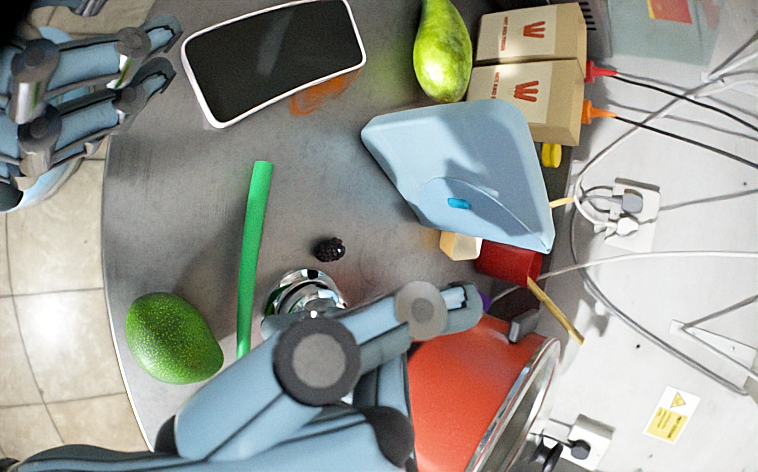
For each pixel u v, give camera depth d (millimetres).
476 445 211
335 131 227
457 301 97
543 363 268
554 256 503
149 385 145
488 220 263
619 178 427
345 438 58
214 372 164
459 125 175
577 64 254
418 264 372
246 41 131
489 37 308
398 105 270
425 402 250
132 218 120
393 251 330
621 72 384
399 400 78
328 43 179
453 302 96
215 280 182
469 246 431
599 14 264
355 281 297
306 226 235
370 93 240
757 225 263
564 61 254
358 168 259
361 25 201
